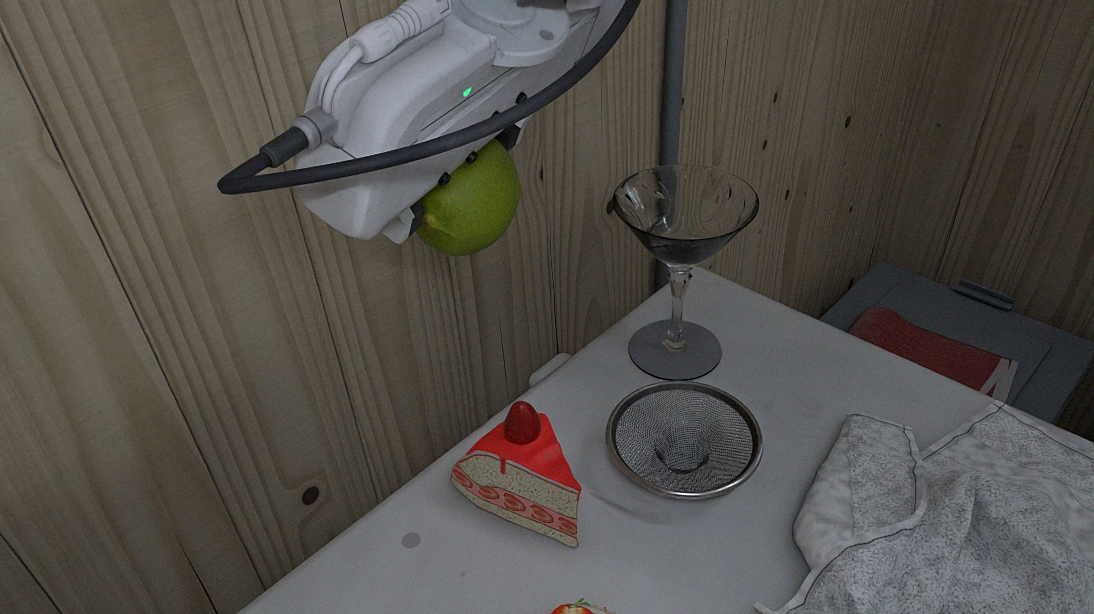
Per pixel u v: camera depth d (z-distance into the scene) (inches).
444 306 31.69
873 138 58.56
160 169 21.28
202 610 28.85
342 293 27.57
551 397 26.67
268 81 22.48
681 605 20.71
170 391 24.24
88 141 19.73
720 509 22.95
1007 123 57.01
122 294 21.91
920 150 62.19
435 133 12.84
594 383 27.09
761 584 21.08
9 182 18.86
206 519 27.26
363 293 28.28
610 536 22.40
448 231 15.83
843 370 27.07
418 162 12.81
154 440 24.51
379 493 33.47
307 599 21.32
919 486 21.55
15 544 22.64
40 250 19.95
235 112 22.14
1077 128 54.22
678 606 20.70
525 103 10.13
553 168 33.16
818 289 63.25
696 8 35.97
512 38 13.00
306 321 26.92
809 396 26.21
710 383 26.86
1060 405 52.43
